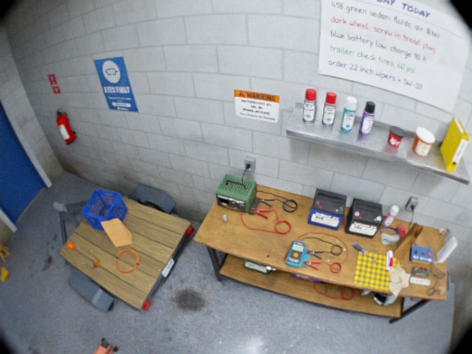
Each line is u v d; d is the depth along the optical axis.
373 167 1.546
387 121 1.283
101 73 1.914
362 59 1.101
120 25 1.497
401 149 1.185
